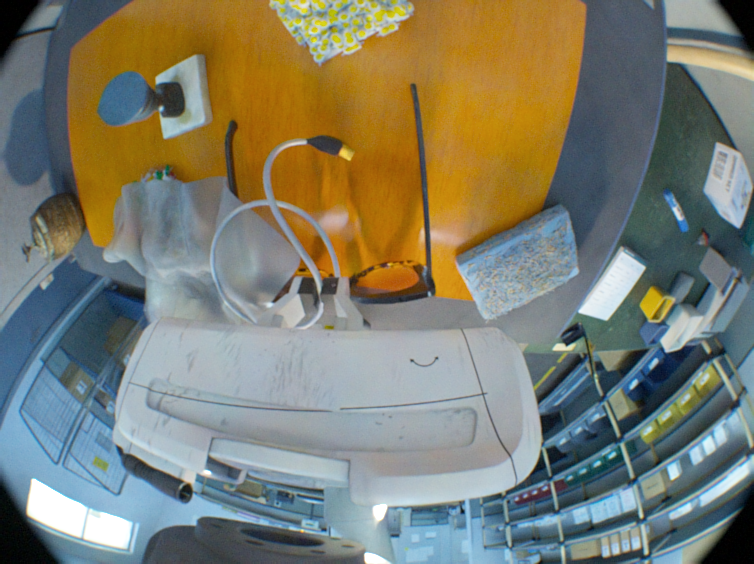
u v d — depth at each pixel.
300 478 0.068
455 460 0.067
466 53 0.134
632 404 1.095
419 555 2.893
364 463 0.068
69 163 0.162
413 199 0.202
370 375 0.096
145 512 1.309
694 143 0.173
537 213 0.200
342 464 0.068
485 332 0.111
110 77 0.116
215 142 0.175
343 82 0.152
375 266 0.234
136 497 1.296
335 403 0.087
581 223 0.202
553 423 2.098
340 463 0.068
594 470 1.143
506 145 0.171
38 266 0.181
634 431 0.936
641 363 1.070
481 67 0.139
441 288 0.251
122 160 0.174
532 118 0.155
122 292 1.675
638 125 0.136
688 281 0.315
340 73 0.148
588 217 0.198
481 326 0.283
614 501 0.801
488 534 2.108
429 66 0.143
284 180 0.196
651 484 0.582
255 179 0.195
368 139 0.176
